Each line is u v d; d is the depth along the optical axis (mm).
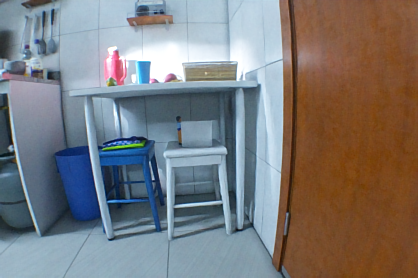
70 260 773
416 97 229
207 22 1289
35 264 703
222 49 1337
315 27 456
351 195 385
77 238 941
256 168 989
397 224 264
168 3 1232
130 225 1098
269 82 776
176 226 1096
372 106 321
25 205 916
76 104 1275
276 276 705
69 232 985
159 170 1436
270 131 804
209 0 1260
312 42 480
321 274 469
